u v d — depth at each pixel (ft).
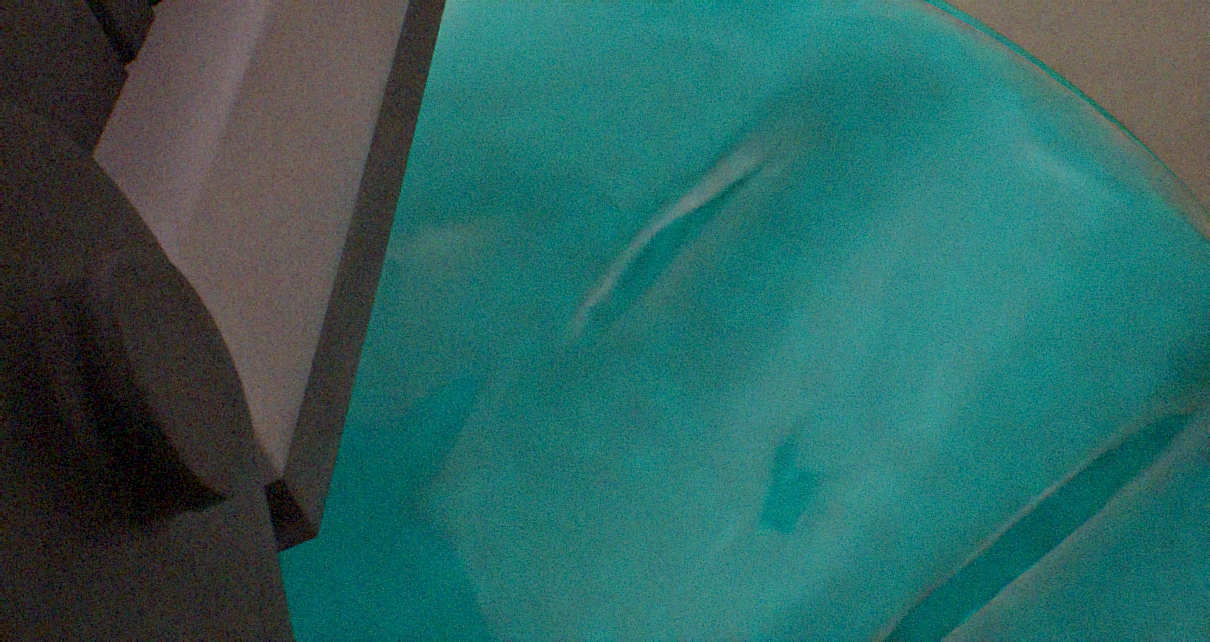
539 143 0.364
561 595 0.372
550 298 0.369
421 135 0.358
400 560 0.369
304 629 0.370
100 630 0.181
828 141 0.382
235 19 0.268
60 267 0.195
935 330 0.380
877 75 0.383
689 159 0.372
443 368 0.367
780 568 0.375
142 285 0.193
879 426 0.378
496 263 0.366
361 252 0.263
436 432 0.368
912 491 0.376
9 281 0.188
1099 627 0.393
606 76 0.367
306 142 0.261
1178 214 0.387
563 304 0.370
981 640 0.388
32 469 0.181
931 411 0.377
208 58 0.262
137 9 0.277
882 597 0.375
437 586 0.369
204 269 0.228
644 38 0.370
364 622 0.369
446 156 0.359
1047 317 0.379
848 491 0.376
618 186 0.369
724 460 0.381
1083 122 0.396
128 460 0.188
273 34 0.264
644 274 0.375
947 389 0.377
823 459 0.379
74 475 0.185
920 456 0.376
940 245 0.383
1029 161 0.385
